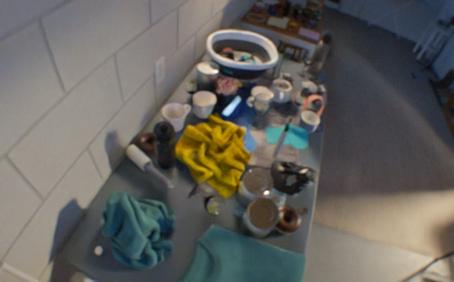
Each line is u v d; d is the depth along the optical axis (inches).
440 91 128.14
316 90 49.42
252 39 55.61
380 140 93.81
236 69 47.63
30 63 16.55
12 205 18.75
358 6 182.74
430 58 162.45
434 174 86.12
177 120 39.22
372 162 85.66
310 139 44.63
